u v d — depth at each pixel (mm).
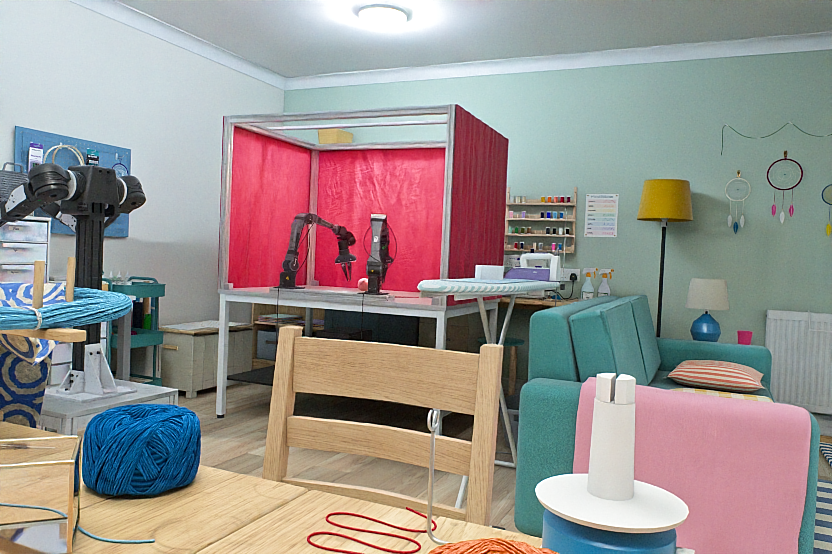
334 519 591
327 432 1073
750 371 3035
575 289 4672
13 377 1044
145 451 610
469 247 3527
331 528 572
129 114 4210
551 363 2233
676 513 457
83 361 2214
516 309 4848
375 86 5313
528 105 4803
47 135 3678
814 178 4072
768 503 1816
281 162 4340
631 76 4509
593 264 4620
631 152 4512
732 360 3382
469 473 964
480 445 962
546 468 2080
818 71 4060
